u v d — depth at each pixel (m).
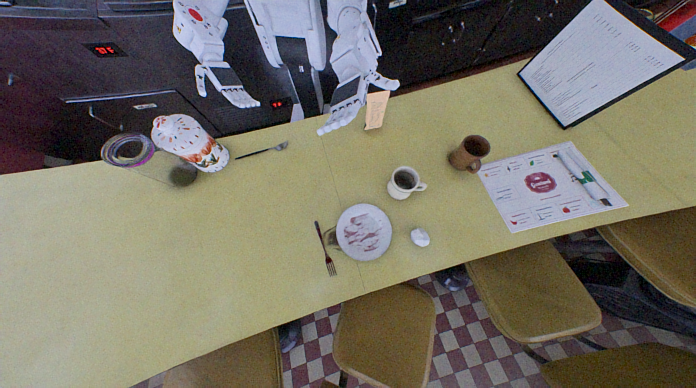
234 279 0.610
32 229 0.667
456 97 0.832
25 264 0.636
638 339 1.383
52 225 0.670
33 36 1.059
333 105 0.439
